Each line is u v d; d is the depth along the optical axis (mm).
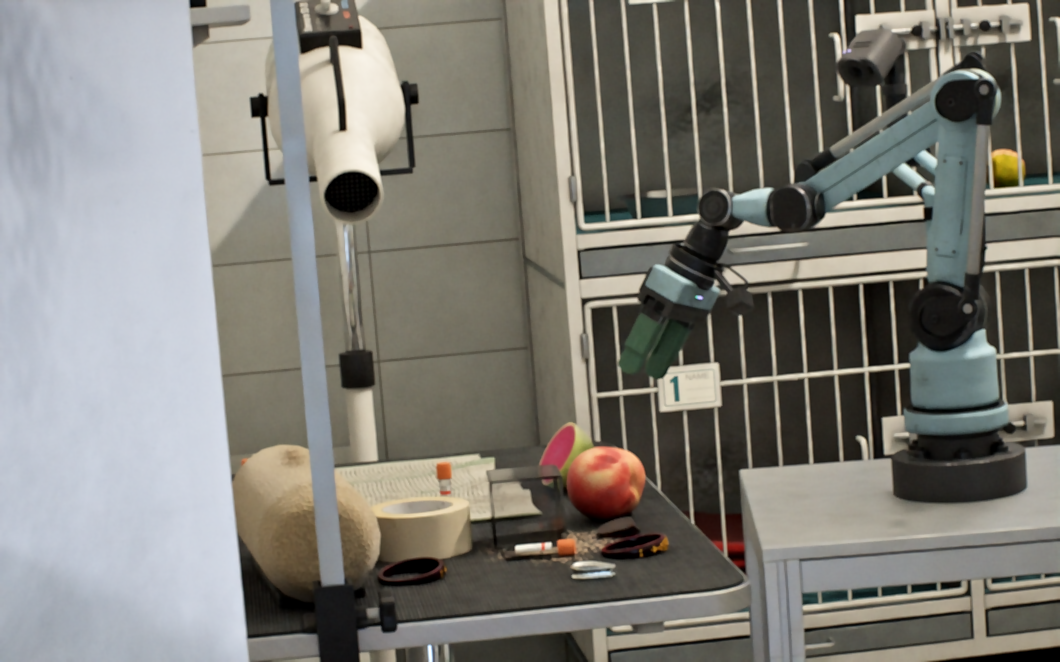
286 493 2660
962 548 2845
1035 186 4255
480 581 2739
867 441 4888
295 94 2487
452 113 4771
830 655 4288
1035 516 2892
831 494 3124
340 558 2535
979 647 4315
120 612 1463
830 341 4861
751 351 4846
